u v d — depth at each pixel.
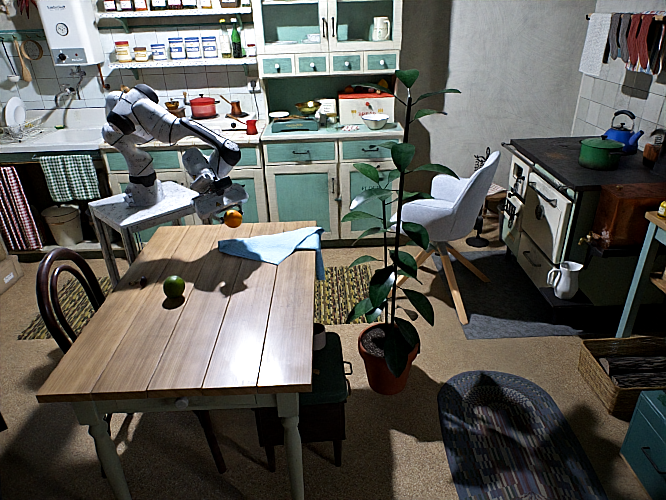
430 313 1.921
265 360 1.281
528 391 2.157
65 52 3.029
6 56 3.260
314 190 3.248
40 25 3.184
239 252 1.836
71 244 3.438
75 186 3.103
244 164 3.086
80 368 1.276
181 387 1.200
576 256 2.368
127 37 3.223
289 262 1.766
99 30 3.199
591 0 3.194
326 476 1.805
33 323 2.754
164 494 1.760
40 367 2.415
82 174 3.073
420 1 3.172
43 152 3.057
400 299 2.863
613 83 3.032
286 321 1.436
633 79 2.834
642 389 1.932
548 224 2.458
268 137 3.047
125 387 1.206
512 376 2.245
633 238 2.129
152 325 1.440
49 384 1.224
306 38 3.249
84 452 1.939
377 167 3.142
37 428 2.059
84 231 3.656
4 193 3.163
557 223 2.360
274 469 1.822
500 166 3.716
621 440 1.909
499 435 1.944
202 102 3.165
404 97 3.457
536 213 2.572
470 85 3.429
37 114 3.428
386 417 2.053
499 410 2.062
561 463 1.818
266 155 3.121
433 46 3.303
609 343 2.221
